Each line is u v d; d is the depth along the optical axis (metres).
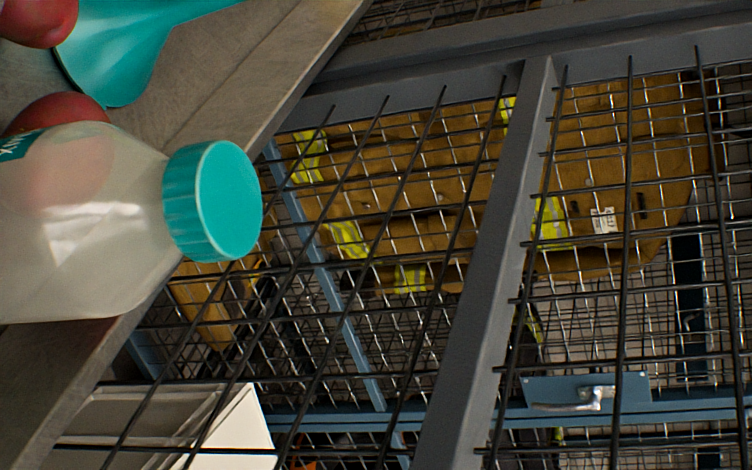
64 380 0.413
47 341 0.451
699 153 1.523
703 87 0.545
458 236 1.744
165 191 0.332
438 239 1.751
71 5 0.473
